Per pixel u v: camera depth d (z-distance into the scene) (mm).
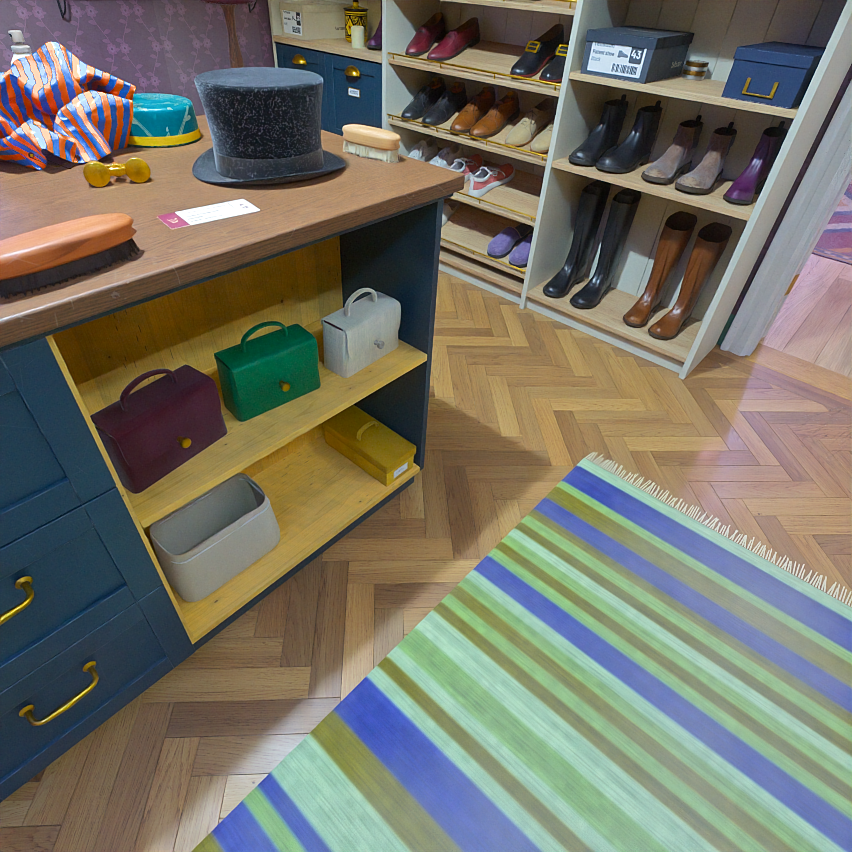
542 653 1254
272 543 1303
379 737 1105
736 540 1533
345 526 1403
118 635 962
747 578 1433
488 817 1010
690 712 1169
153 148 1067
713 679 1225
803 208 1896
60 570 807
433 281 1180
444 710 1150
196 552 1127
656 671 1233
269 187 926
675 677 1225
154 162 1001
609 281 2404
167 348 1118
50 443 696
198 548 1126
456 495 1615
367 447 1491
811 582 1436
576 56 1864
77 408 700
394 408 1509
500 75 2101
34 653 835
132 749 1073
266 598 1334
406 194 939
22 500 710
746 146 1912
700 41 1862
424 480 1655
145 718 1117
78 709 976
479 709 1154
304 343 1085
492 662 1232
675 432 1878
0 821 978
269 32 2770
